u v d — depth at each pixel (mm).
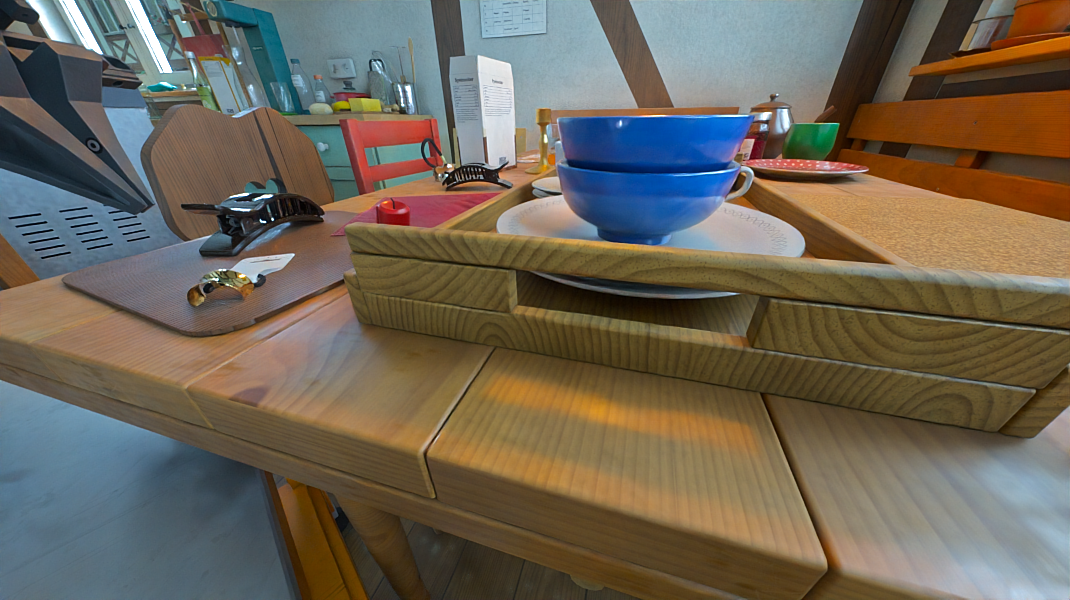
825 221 244
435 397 136
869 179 588
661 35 1304
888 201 402
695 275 119
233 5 1467
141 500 206
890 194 475
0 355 196
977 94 838
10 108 150
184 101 2106
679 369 141
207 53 1767
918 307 104
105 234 1157
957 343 106
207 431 162
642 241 216
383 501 141
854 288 107
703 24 1255
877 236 286
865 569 83
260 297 209
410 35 1557
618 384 141
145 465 227
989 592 78
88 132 177
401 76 1614
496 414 128
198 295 202
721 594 104
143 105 1152
